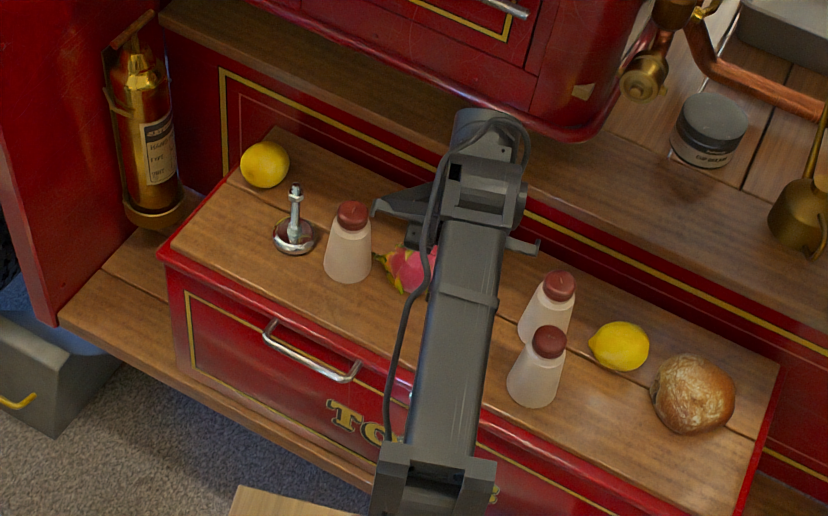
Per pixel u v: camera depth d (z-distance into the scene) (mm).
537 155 1370
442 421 742
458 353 763
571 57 1161
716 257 1300
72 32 1289
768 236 1334
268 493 1179
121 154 1525
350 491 1990
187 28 1438
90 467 1952
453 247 797
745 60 1551
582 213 1326
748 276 1287
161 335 1560
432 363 759
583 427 1207
